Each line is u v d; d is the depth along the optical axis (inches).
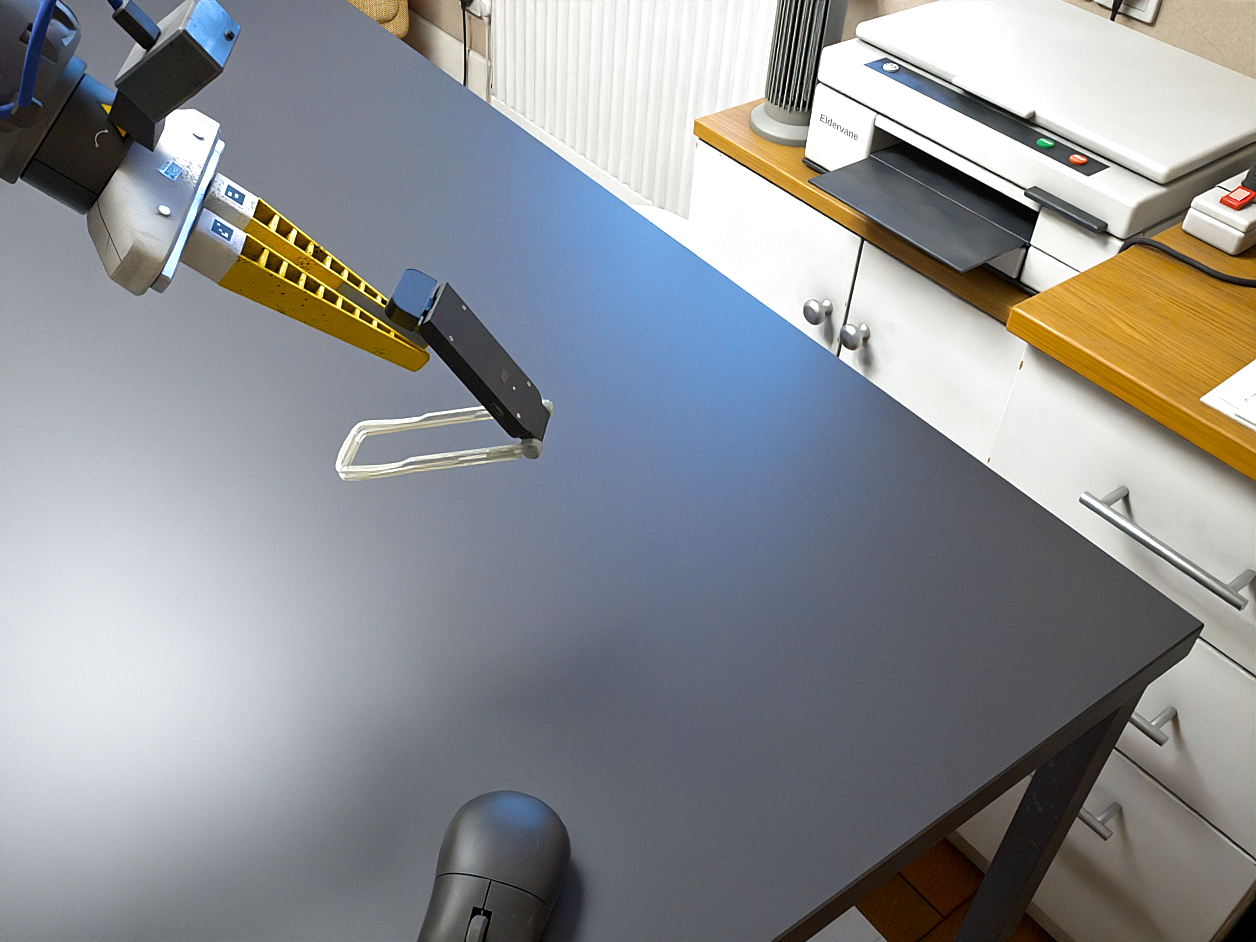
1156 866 46.35
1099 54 54.07
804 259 59.46
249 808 24.95
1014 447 43.95
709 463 33.77
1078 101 50.25
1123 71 52.83
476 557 30.58
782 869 24.64
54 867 23.73
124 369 35.30
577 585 30.08
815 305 58.46
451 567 30.27
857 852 25.03
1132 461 40.16
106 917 23.05
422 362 24.71
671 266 41.17
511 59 94.22
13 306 37.25
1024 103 49.97
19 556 29.69
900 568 31.19
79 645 27.78
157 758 25.69
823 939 45.01
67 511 30.92
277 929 23.07
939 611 30.16
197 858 24.05
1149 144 47.66
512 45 93.48
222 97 48.43
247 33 53.08
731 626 29.39
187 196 21.71
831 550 31.52
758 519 32.22
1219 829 43.23
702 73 77.75
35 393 34.27
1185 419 37.00
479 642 28.55
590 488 32.73
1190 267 43.06
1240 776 41.60
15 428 33.13
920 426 35.55
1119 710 31.74
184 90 20.10
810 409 35.84
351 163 45.10
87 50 50.87
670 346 37.76
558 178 45.19
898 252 54.30
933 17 56.15
